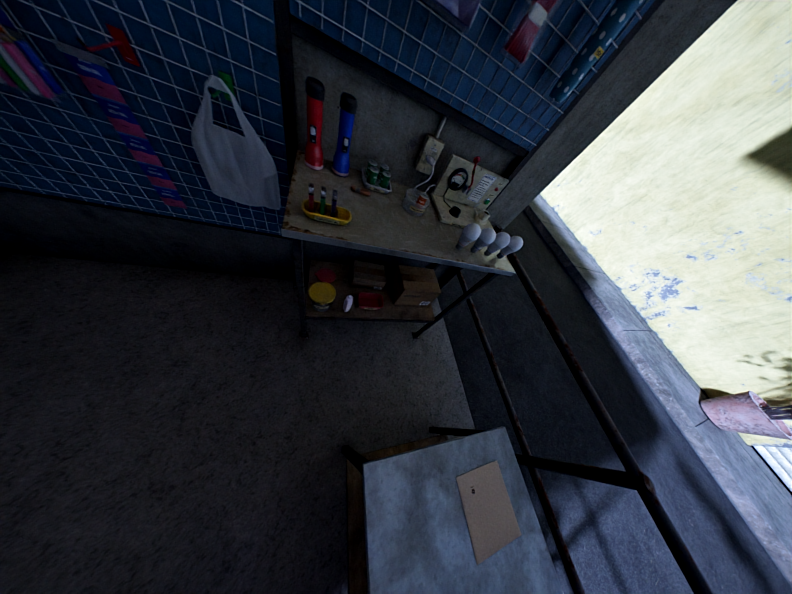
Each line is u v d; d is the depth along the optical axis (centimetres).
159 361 91.6
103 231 88.0
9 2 39.5
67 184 67.3
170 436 81.7
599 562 120.8
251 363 104.5
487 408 145.0
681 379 263.6
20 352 77.9
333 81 57.8
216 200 78.7
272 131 62.5
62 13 41.3
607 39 48.5
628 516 144.3
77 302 91.1
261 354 108.3
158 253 102.3
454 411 134.0
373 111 64.9
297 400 104.0
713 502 186.2
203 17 43.8
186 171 68.7
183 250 102.8
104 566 63.1
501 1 47.2
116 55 46.4
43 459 68.4
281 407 100.1
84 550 63.2
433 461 63.6
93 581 61.3
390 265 137.2
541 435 151.0
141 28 44.0
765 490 206.1
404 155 77.6
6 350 76.9
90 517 66.4
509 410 100.3
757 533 184.3
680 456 202.1
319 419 103.5
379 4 45.4
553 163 88.7
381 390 122.8
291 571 76.2
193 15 43.4
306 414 102.5
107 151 61.3
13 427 69.3
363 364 126.6
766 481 215.8
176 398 87.7
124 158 62.8
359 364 125.6
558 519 124.4
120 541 66.2
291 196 54.5
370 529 50.4
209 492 78.3
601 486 148.4
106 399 80.2
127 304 97.5
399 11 46.5
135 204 75.9
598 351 244.5
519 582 56.4
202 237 97.5
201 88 52.7
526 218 396.4
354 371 122.3
